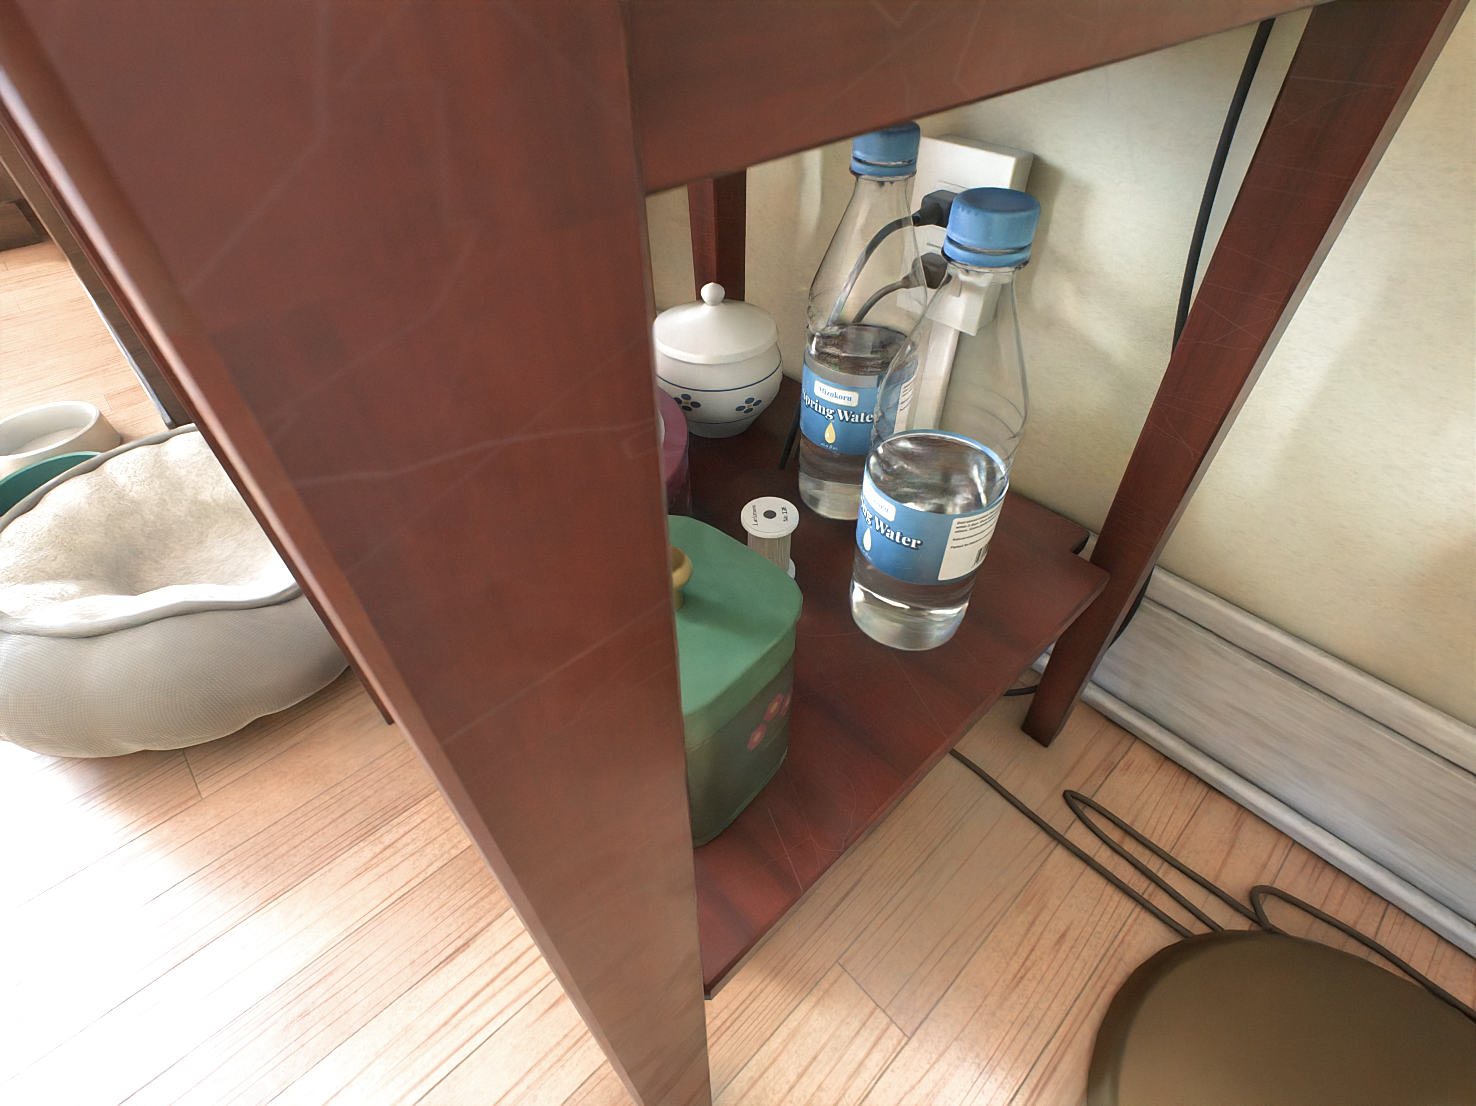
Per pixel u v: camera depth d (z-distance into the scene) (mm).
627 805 115
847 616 392
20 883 486
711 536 286
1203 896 472
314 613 559
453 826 512
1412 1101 372
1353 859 473
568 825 106
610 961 145
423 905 473
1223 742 517
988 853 495
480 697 78
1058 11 97
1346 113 253
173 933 462
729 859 295
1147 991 417
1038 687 525
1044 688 520
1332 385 379
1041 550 429
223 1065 410
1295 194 275
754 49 68
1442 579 384
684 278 752
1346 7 241
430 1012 428
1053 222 445
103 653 484
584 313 62
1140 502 389
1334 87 252
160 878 487
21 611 506
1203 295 316
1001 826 509
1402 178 323
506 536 69
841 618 391
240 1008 430
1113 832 505
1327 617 437
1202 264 397
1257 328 307
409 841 505
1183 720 533
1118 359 456
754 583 267
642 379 71
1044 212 446
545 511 71
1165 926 459
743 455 502
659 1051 208
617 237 61
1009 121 436
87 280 628
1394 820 451
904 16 78
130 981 441
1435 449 360
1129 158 398
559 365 63
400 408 55
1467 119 300
